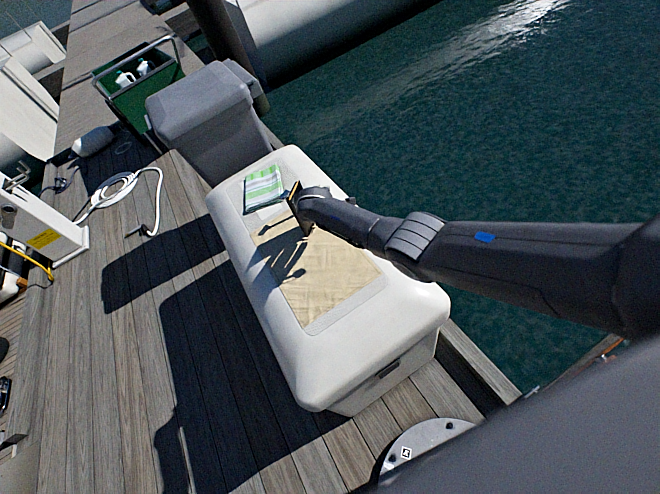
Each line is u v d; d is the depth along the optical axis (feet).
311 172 4.503
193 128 4.792
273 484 4.145
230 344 5.524
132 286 7.046
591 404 0.251
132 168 10.255
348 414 4.019
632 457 0.227
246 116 5.127
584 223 1.010
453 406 4.104
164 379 5.478
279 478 4.165
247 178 4.651
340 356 2.889
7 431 5.460
